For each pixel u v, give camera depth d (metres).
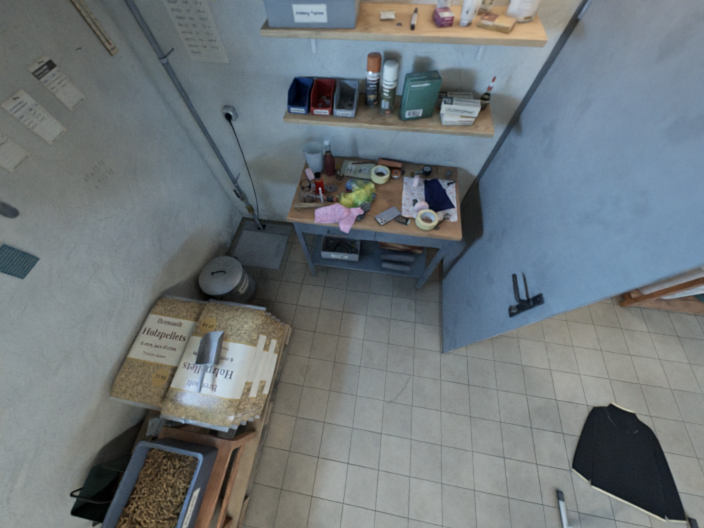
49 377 1.087
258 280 2.174
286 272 2.200
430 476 1.534
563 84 0.930
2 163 0.869
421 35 0.829
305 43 1.110
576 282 0.757
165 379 1.312
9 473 0.997
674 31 0.579
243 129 1.569
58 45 0.975
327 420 1.685
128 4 0.991
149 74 1.350
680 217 0.521
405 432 1.640
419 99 1.062
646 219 0.586
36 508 1.102
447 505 1.471
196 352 1.268
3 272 0.903
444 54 1.066
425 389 1.750
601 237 0.695
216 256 2.160
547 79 1.030
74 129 1.060
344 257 1.937
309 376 1.812
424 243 1.464
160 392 1.284
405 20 0.879
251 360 1.286
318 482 1.538
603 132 0.732
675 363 1.774
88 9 1.045
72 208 1.089
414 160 1.571
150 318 1.466
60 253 1.068
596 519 1.424
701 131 0.505
